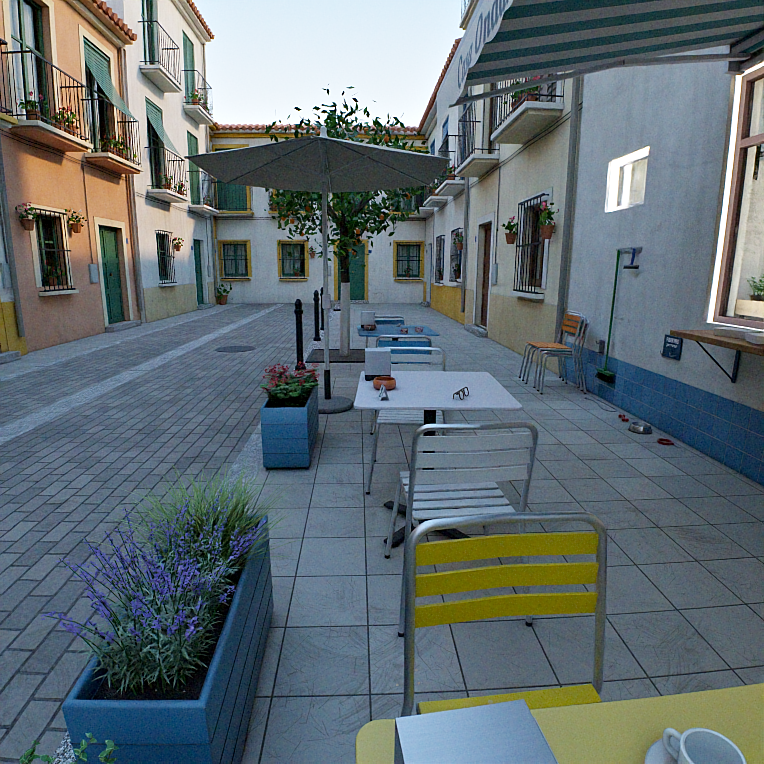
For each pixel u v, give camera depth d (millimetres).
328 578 2010
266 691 1445
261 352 7516
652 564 2092
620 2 2011
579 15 2094
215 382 5511
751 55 2831
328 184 4980
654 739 538
